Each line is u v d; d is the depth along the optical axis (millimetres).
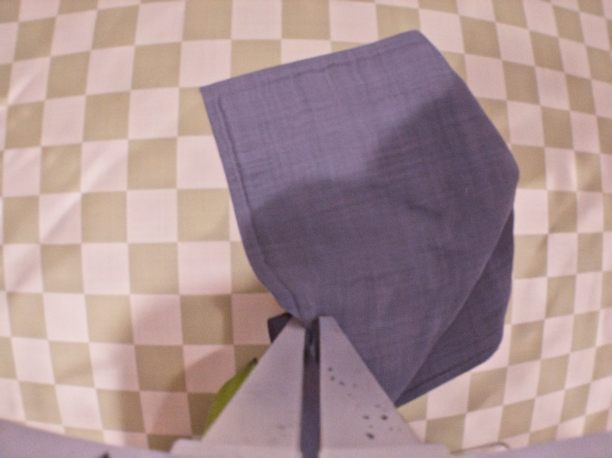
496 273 223
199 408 212
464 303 222
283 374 124
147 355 208
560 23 234
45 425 201
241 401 107
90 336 204
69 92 200
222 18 209
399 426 95
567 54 234
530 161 231
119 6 202
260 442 88
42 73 198
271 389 114
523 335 233
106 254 205
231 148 210
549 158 233
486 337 222
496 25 227
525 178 231
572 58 235
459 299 203
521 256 231
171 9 206
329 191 213
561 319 236
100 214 204
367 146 217
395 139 217
